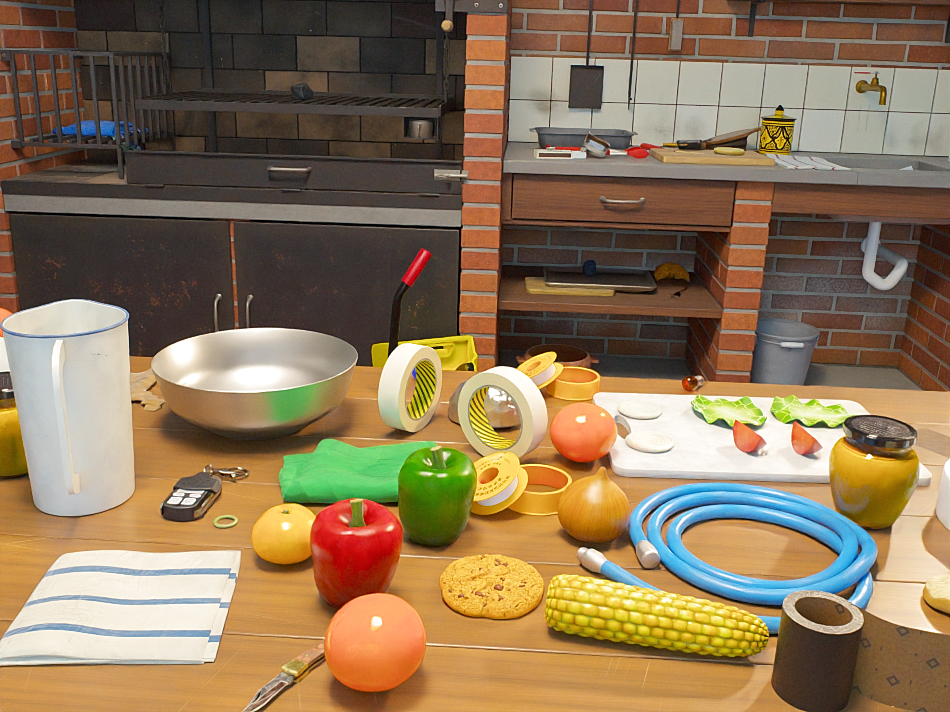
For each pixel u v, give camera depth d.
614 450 1.149
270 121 3.453
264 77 3.408
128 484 1.008
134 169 2.905
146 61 3.164
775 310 3.670
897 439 0.950
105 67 3.425
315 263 2.976
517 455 1.111
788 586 0.858
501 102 2.784
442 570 0.894
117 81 3.438
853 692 0.736
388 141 3.451
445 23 2.578
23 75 3.051
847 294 3.634
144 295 3.041
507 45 2.898
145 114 3.470
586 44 3.401
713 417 1.248
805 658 0.702
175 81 3.427
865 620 0.720
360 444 1.173
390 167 2.859
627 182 2.968
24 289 3.058
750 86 3.404
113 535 0.940
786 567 0.916
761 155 3.073
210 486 1.007
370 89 3.397
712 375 3.202
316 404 1.140
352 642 0.688
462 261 2.939
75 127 3.141
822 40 3.357
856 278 3.613
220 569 0.875
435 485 0.898
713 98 3.424
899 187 2.929
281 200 2.908
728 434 1.207
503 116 2.797
